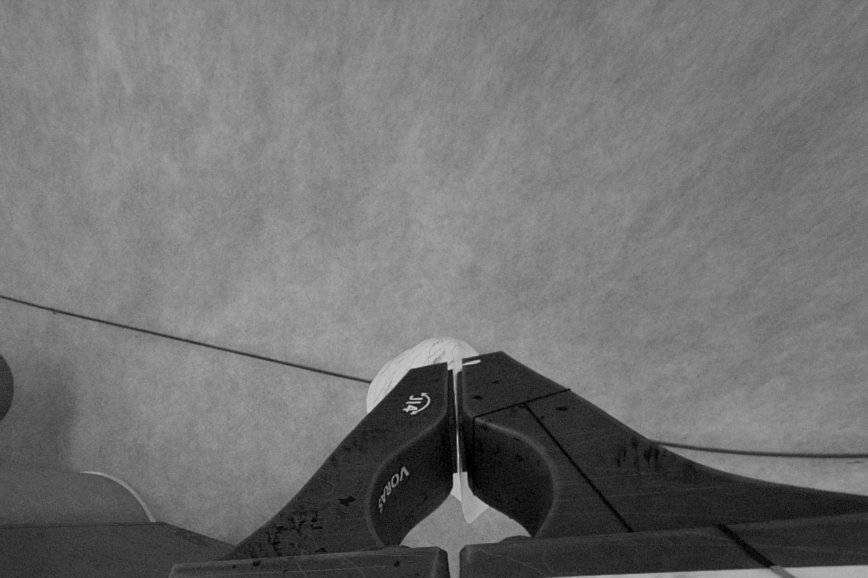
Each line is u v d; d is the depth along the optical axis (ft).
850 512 0.204
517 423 0.295
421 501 0.355
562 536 0.232
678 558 0.176
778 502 0.213
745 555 0.171
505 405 0.310
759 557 0.169
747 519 0.211
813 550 0.167
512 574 0.193
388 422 0.337
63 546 2.316
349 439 0.339
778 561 0.167
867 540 0.166
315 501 0.306
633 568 0.179
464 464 0.360
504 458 0.311
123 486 4.235
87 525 2.900
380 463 0.311
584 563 0.186
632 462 0.248
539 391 0.308
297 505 0.309
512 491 0.326
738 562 0.170
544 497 0.286
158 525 3.547
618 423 0.269
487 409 0.313
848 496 0.208
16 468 3.324
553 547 0.194
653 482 0.236
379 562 0.217
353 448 0.330
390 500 0.330
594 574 0.182
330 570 0.223
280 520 0.304
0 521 2.800
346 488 0.305
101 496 3.787
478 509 0.401
